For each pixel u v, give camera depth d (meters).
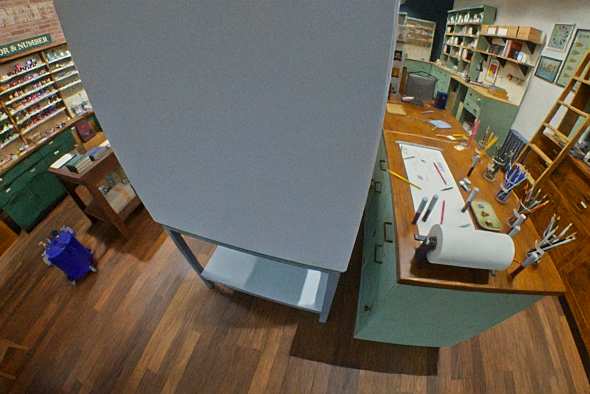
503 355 0.876
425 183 0.792
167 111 0.457
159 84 0.409
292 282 1.210
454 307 0.598
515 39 1.771
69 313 1.139
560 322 0.889
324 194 0.498
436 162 0.906
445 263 0.464
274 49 0.312
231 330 1.199
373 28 0.251
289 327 1.216
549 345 0.810
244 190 0.569
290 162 0.465
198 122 0.457
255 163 0.494
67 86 2.153
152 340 1.105
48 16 1.539
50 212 2.061
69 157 1.434
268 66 0.335
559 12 1.073
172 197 0.709
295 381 0.975
